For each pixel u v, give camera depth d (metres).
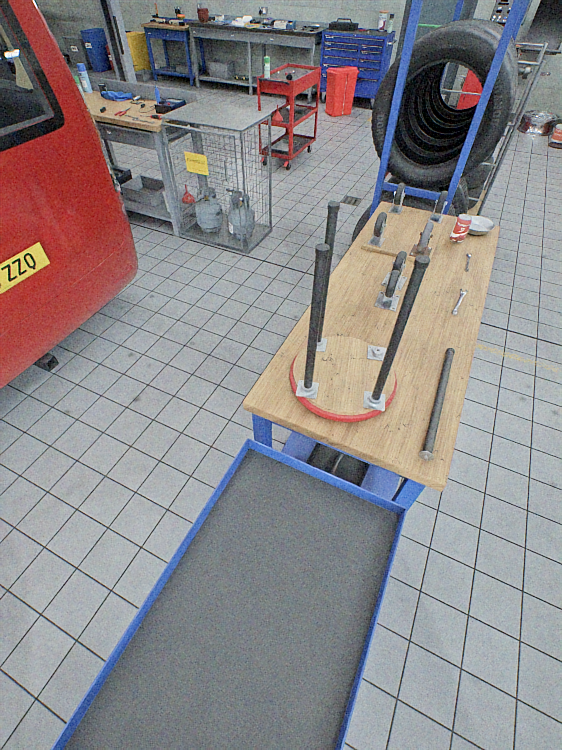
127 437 2.065
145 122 2.810
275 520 0.927
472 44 1.708
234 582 0.837
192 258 3.235
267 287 2.971
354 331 1.315
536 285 3.014
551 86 5.344
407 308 0.783
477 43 1.699
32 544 1.697
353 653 0.755
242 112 2.824
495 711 1.338
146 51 7.414
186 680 0.725
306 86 4.094
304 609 0.804
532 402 2.243
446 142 2.394
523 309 2.815
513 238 3.494
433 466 0.977
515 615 1.530
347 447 1.024
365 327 1.329
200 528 0.913
